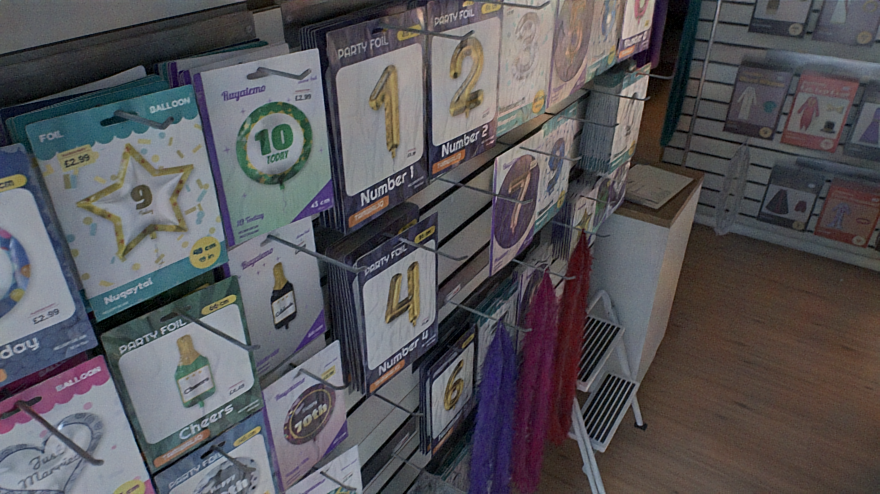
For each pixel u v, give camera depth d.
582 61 1.330
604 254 2.183
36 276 0.476
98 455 0.581
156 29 0.606
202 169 0.584
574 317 1.641
